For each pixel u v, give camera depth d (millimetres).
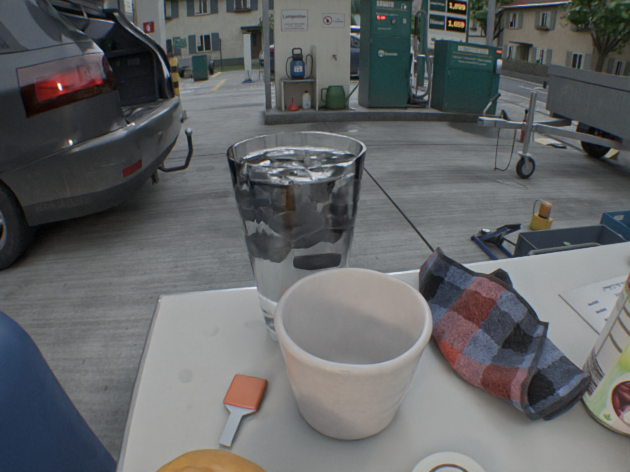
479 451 195
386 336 234
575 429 198
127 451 191
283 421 221
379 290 228
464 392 237
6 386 195
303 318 225
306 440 209
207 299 329
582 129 3483
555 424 205
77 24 1650
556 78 2906
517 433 203
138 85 2516
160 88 2615
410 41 4313
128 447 193
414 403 232
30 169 1358
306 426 218
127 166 1601
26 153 1315
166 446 198
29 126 1266
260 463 194
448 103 4681
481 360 249
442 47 4403
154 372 251
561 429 200
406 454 198
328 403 180
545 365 237
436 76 4719
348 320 243
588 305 308
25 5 1179
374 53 4333
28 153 1318
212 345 279
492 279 270
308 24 4245
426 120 4681
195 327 296
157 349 272
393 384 173
